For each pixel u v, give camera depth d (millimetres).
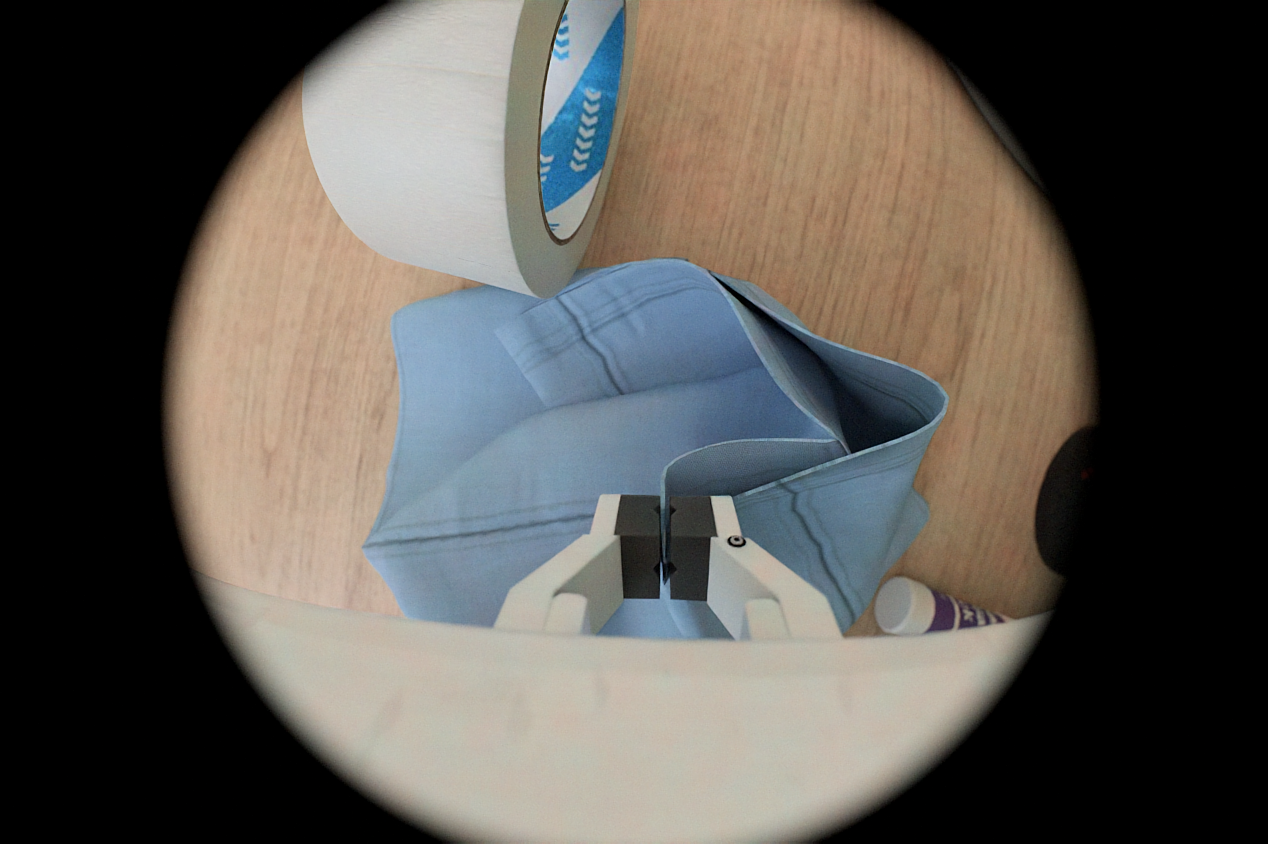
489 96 67
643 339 163
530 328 155
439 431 174
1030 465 172
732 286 126
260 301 178
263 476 185
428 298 166
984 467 173
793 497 117
